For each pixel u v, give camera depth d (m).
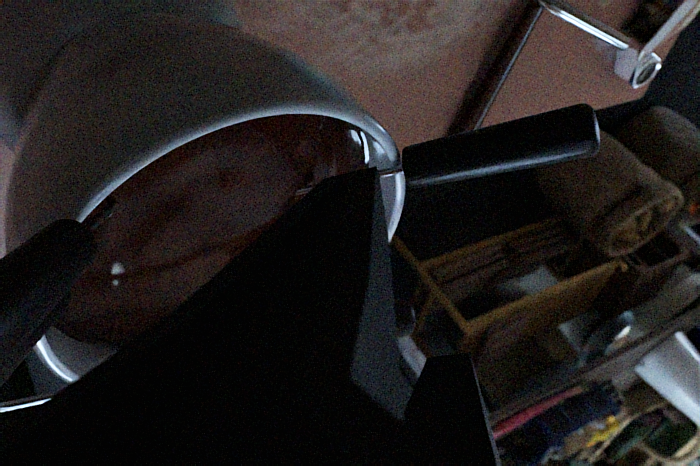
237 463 0.079
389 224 0.225
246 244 0.220
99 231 0.183
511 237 2.548
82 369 0.199
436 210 2.493
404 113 0.435
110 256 0.192
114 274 0.198
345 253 0.093
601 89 0.545
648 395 2.701
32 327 0.119
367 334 0.076
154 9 0.210
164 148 0.152
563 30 0.463
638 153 2.688
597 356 5.257
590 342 3.056
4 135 0.230
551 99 0.516
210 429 0.085
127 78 0.166
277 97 0.162
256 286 0.102
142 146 0.151
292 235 0.108
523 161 0.183
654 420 2.743
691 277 3.214
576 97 0.533
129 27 0.193
